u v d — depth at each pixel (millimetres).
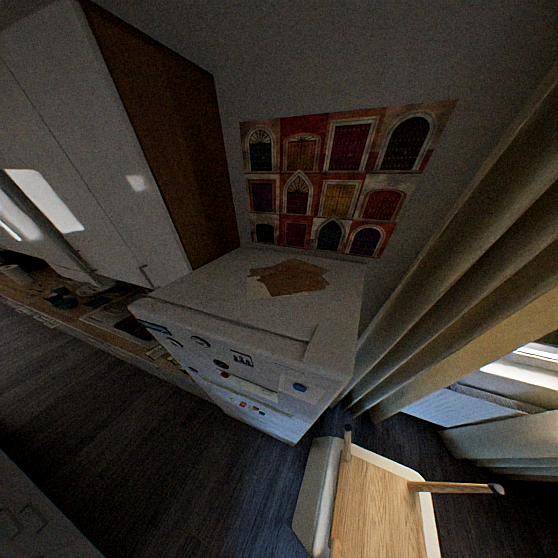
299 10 412
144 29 528
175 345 532
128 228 662
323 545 683
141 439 1308
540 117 329
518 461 957
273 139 578
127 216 617
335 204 639
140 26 527
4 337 2129
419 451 1253
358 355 1016
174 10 482
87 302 1448
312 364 311
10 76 426
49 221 855
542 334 469
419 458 1222
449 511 1029
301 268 654
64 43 340
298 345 360
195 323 413
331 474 845
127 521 998
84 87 381
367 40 406
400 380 865
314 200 656
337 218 669
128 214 608
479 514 1020
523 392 926
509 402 953
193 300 489
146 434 1333
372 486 796
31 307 1404
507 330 547
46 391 1598
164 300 502
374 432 1345
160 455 1233
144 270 838
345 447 799
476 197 432
